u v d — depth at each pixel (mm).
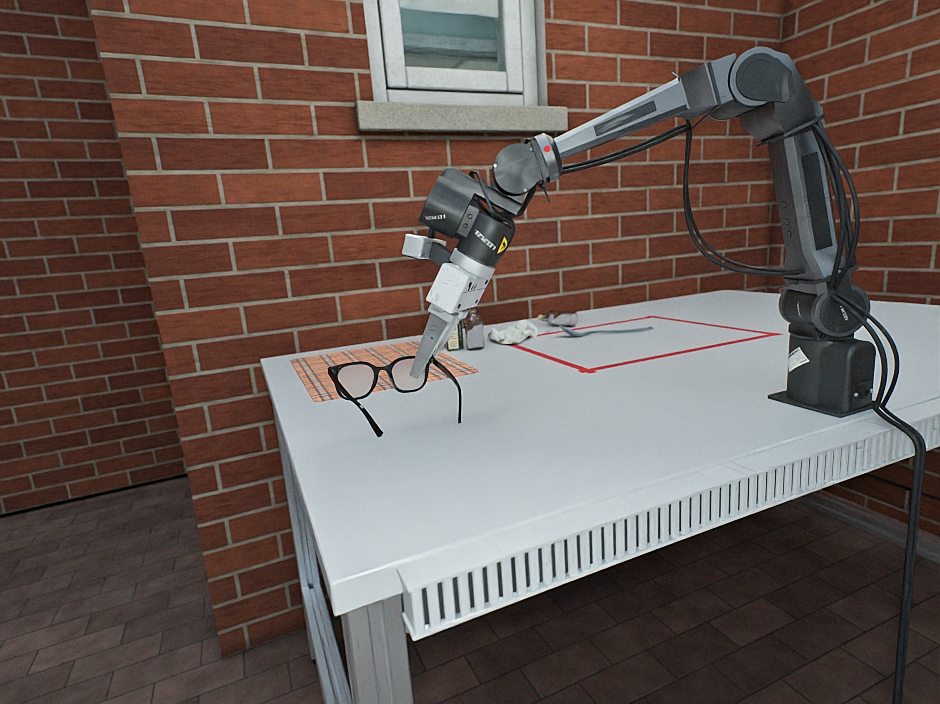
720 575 1579
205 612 1587
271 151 1255
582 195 1622
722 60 586
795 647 1308
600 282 1702
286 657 1389
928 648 1287
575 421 691
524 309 1604
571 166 684
